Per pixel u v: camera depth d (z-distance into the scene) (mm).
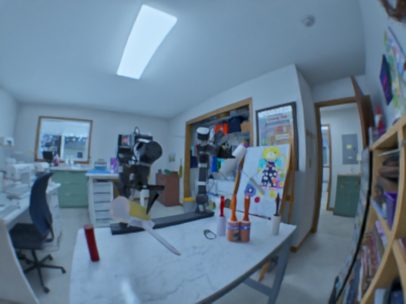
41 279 439
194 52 1551
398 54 267
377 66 700
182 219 825
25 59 755
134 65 1614
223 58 1661
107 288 257
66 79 1618
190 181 3802
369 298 133
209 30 1192
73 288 201
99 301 201
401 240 121
